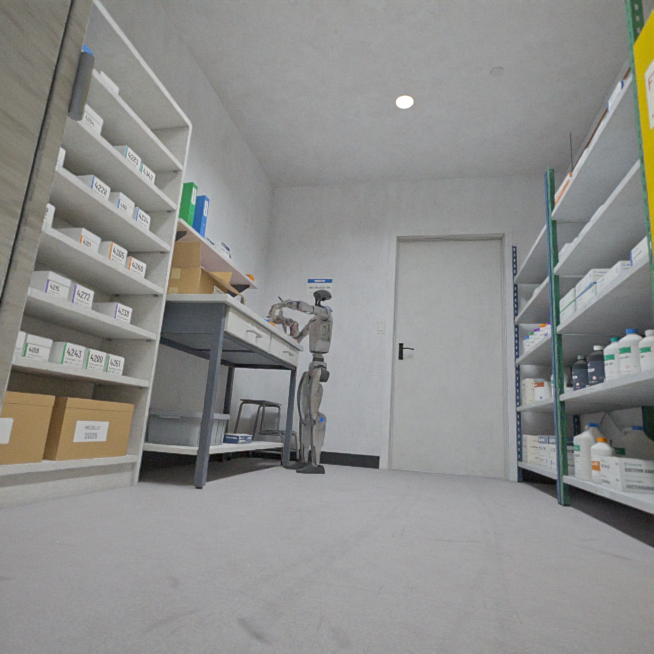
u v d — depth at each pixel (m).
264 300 4.270
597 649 0.706
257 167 4.082
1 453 1.356
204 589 0.838
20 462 1.420
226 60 2.968
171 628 0.676
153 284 2.064
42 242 1.568
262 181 4.210
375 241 4.167
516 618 0.806
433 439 3.735
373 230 4.196
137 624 0.681
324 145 3.794
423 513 1.793
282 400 4.007
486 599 0.890
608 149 1.962
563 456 2.362
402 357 3.940
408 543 1.293
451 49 2.761
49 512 1.361
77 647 0.603
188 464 2.985
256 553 1.090
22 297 0.330
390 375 3.842
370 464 3.715
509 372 3.643
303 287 4.215
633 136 1.869
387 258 4.103
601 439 1.990
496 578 1.028
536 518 1.863
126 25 2.309
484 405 3.711
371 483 2.667
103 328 1.898
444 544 1.311
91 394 2.091
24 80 0.326
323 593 0.860
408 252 4.156
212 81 3.162
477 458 3.630
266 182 4.312
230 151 3.529
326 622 0.734
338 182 4.352
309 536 1.293
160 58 2.602
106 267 1.793
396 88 3.106
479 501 2.238
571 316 2.201
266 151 3.935
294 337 3.495
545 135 3.476
